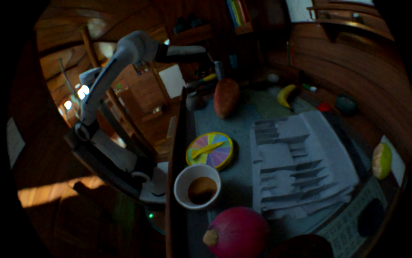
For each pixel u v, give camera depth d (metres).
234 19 0.490
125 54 0.211
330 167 0.109
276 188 0.138
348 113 0.185
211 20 0.511
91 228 0.277
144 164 0.499
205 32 0.492
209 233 0.085
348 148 0.107
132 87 2.517
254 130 0.252
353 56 0.127
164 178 0.596
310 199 0.114
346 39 0.118
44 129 0.190
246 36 0.591
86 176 0.480
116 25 0.934
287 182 0.137
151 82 2.565
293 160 0.177
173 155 0.258
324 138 0.147
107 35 1.034
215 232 0.085
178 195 0.150
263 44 0.628
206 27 0.475
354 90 0.178
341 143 0.120
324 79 0.315
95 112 0.297
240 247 0.068
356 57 0.116
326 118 0.176
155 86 2.648
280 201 0.135
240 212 0.106
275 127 0.219
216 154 0.242
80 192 0.369
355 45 0.095
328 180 0.103
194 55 0.311
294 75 0.409
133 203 0.838
